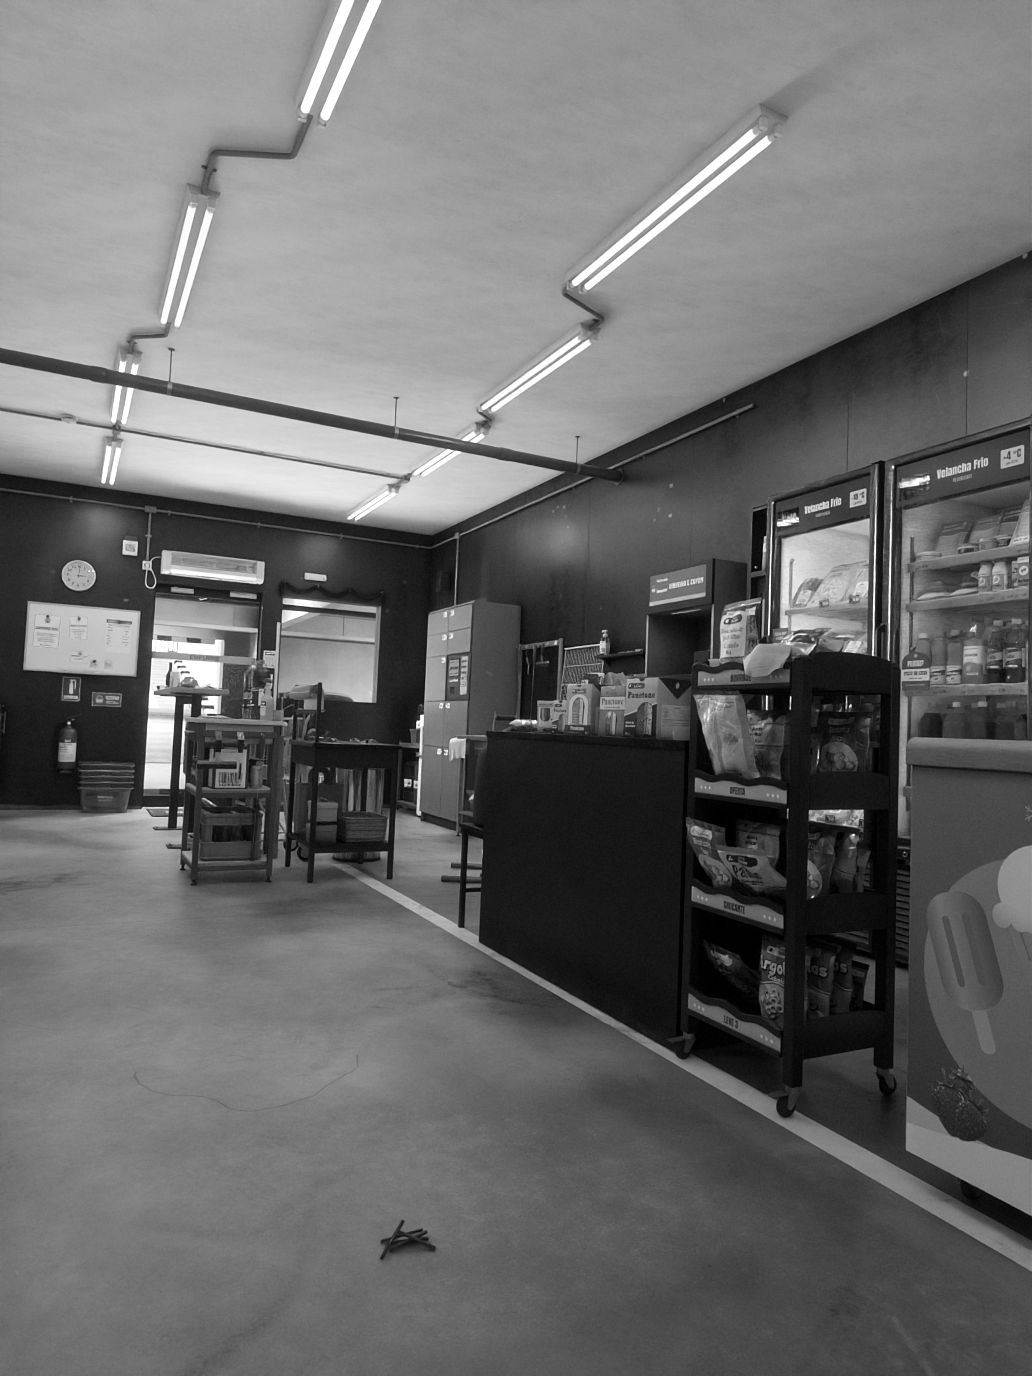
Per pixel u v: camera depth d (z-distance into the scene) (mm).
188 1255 1439
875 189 3222
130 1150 1776
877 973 2220
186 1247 1460
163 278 4096
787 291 3982
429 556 9409
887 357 4187
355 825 4940
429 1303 1344
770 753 2370
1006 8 2410
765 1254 1507
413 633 9303
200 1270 1401
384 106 2892
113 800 7682
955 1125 1663
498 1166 1772
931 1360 1264
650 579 5104
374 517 8706
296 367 5069
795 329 4348
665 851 2526
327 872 5113
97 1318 1281
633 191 3292
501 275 3943
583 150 3071
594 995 2809
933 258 3663
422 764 8018
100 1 2511
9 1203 1569
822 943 2206
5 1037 2356
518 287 4045
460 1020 2640
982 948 1636
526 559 7419
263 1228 1524
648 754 2628
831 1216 1636
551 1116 2011
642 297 4090
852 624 4361
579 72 2708
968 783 1682
